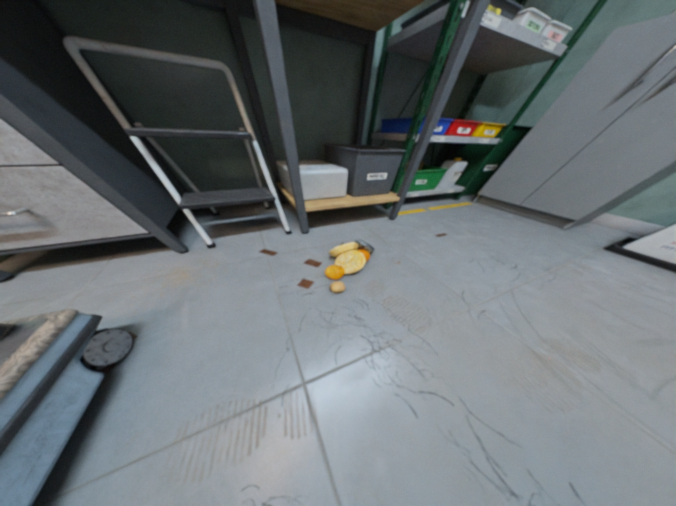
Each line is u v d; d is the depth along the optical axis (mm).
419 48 716
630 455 268
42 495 221
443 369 358
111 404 295
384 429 282
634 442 280
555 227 981
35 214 412
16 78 319
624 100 678
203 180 907
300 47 669
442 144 1284
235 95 520
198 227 637
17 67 328
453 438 276
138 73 586
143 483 231
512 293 544
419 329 430
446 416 298
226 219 907
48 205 408
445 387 332
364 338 406
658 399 329
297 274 579
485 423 292
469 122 842
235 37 572
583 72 731
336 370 349
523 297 532
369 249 630
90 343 302
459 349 393
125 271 560
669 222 860
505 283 581
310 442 267
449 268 636
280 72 374
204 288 514
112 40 525
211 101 697
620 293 562
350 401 310
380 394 320
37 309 437
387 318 453
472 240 819
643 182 730
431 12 588
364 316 455
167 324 417
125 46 404
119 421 278
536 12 594
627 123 689
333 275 541
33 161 348
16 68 326
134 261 603
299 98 787
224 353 368
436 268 633
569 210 900
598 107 730
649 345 418
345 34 655
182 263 604
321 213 1022
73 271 552
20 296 467
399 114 1002
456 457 260
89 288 498
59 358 250
